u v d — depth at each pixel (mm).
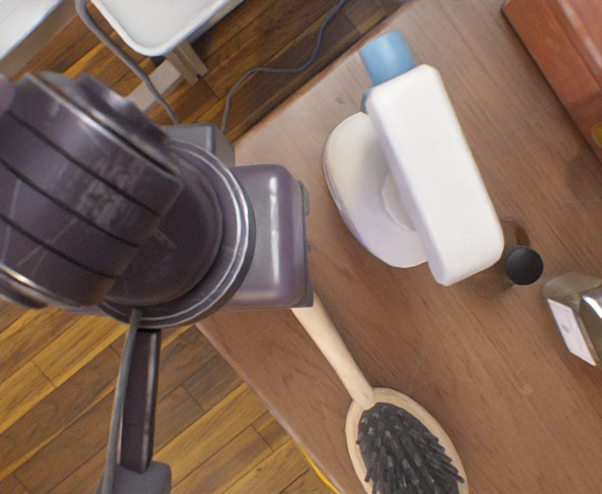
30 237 167
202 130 282
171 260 218
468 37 459
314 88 458
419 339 476
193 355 1352
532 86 464
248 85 1309
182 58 1106
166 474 263
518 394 483
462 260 244
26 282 170
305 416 478
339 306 472
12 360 1339
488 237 242
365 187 322
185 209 214
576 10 381
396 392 471
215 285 249
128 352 244
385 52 231
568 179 470
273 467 1379
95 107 170
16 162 166
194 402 1361
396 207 278
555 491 490
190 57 1108
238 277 252
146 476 260
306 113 459
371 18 1307
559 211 472
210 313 257
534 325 479
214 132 283
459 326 477
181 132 283
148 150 176
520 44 461
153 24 452
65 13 641
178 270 222
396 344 476
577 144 468
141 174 174
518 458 487
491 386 482
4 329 1334
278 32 1302
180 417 1363
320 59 1310
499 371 481
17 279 171
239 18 1297
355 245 469
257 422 1370
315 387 477
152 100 1168
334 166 369
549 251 474
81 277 177
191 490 1377
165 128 285
